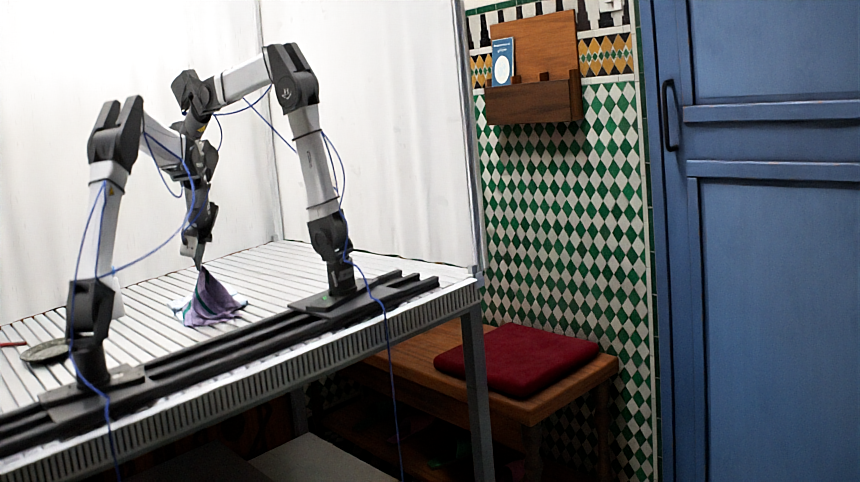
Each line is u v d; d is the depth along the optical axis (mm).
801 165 1699
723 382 1980
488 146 2602
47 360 1626
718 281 1951
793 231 1751
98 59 2222
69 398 1282
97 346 1308
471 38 2586
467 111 1805
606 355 2281
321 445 2592
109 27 2239
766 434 1887
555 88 2235
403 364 2488
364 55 2121
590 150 2240
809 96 1666
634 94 2077
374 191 2179
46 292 2144
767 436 1885
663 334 2117
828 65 1614
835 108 1607
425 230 2017
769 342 1847
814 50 1636
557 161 2355
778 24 1700
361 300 1653
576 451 2475
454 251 1945
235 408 1394
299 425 2686
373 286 1740
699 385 2034
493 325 2725
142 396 1314
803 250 1736
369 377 2738
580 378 2154
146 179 2337
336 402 3435
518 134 2476
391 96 2047
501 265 2641
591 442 2413
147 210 2341
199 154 1676
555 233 2409
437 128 1931
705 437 2043
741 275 1890
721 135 1881
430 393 2439
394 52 2011
